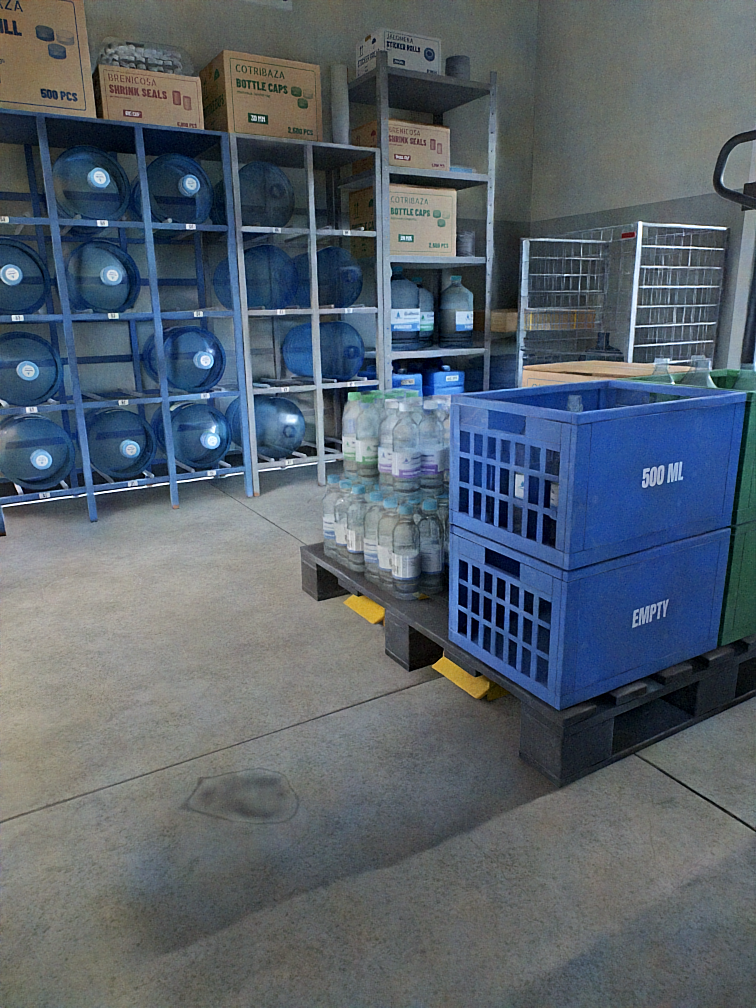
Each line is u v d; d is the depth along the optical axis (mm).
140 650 1645
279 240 3243
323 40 3139
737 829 1053
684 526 1185
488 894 945
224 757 1246
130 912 928
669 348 3297
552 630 1110
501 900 936
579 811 1096
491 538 1206
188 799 1141
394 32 2909
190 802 1134
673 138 3117
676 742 1264
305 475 3337
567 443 1020
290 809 1113
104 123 2379
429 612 1507
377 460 1702
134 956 865
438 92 3133
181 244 3006
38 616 1841
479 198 3735
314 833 1061
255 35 2991
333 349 3474
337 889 958
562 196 3711
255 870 994
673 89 3081
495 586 1219
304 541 2392
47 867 1006
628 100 3282
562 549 1063
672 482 1141
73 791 1165
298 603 1890
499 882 965
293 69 2748
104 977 838
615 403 1423
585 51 3445
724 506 1232
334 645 1651
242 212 3130
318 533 2474
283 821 1088
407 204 3117
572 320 3575
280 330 3343
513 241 3909
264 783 1174
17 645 1682
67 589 2017
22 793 1162
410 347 3567
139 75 2504
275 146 2764
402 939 881
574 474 1020
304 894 951
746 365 1949
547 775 1168
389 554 1592
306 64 2769
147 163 2893
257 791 1156
